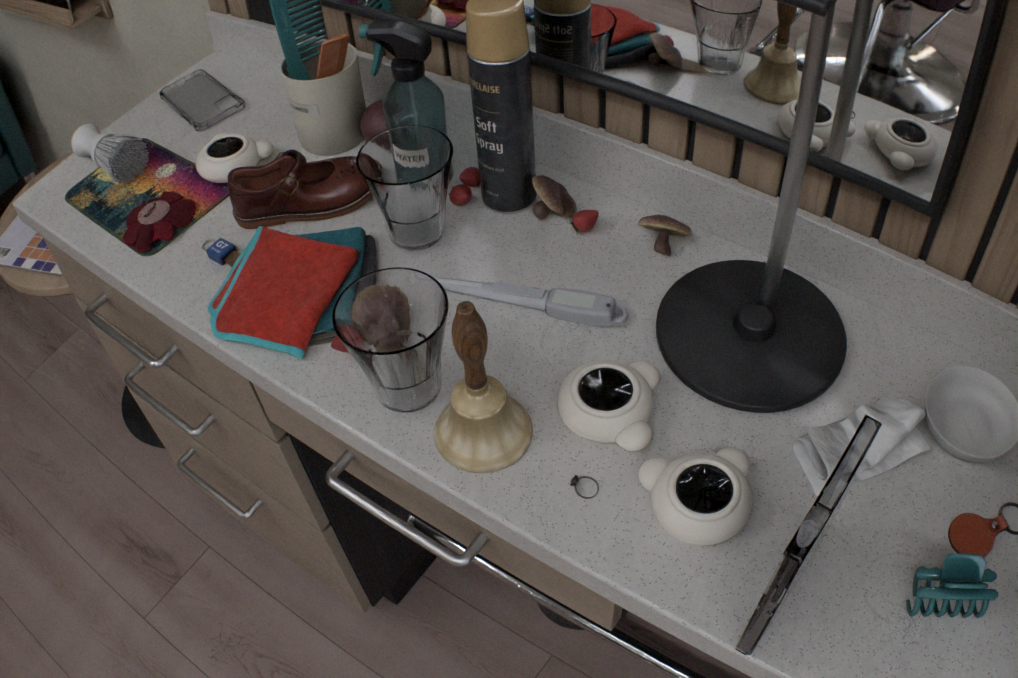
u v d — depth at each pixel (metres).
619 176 0.902
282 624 1.458
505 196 0.891
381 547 1.316
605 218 0.900
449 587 1.497
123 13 1.341
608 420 0.705
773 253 0.729
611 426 0.704
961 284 0.728
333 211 0.916
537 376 0.774
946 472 0.684
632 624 1.435
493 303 0.832
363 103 0.983
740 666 0.616
